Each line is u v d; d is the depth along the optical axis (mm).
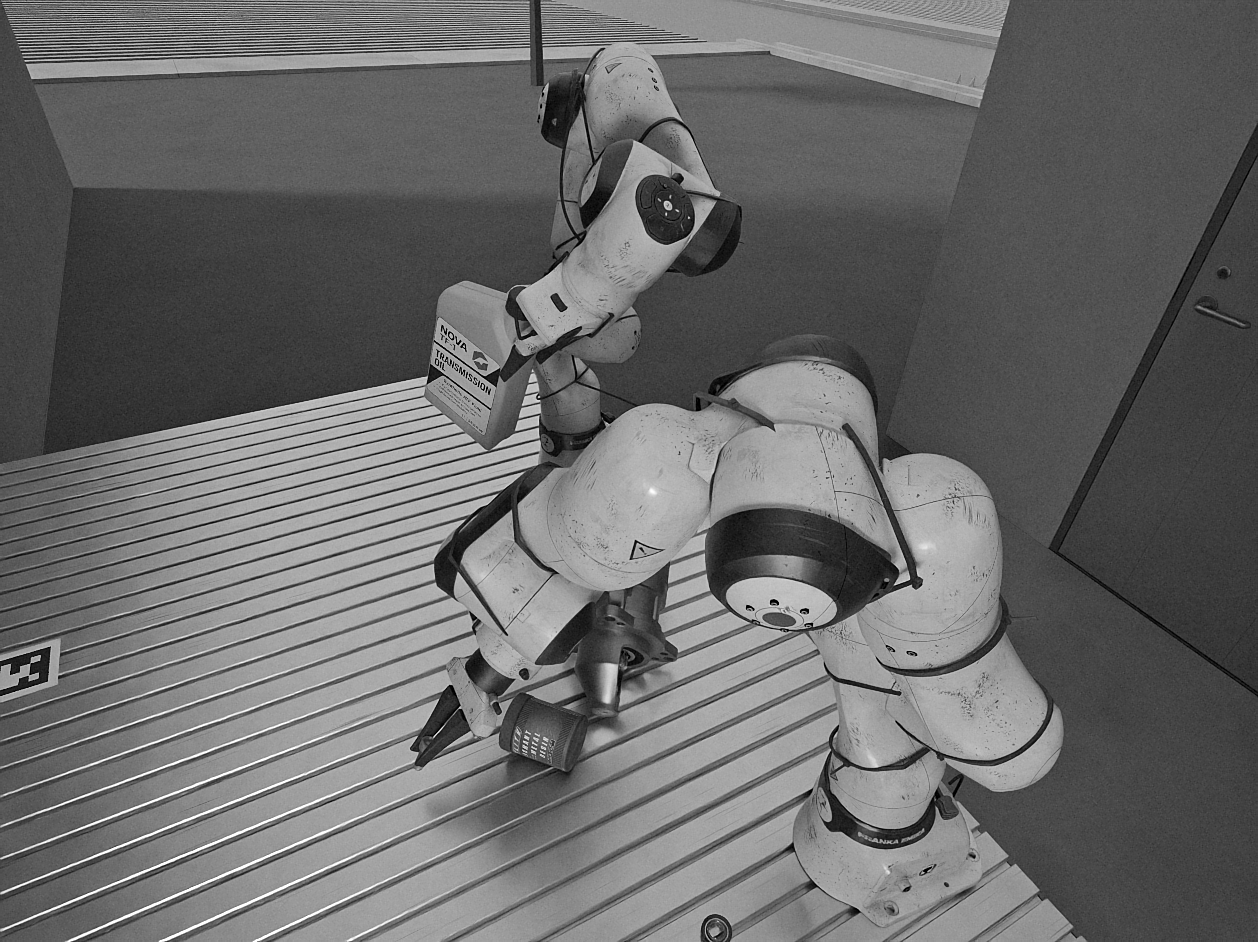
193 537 1325
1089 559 2660
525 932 837
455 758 1004
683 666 1142
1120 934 1722
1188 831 1928
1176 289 2198
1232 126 1977
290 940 821
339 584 1249
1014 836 1898
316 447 1556
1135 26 2113
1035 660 2359
